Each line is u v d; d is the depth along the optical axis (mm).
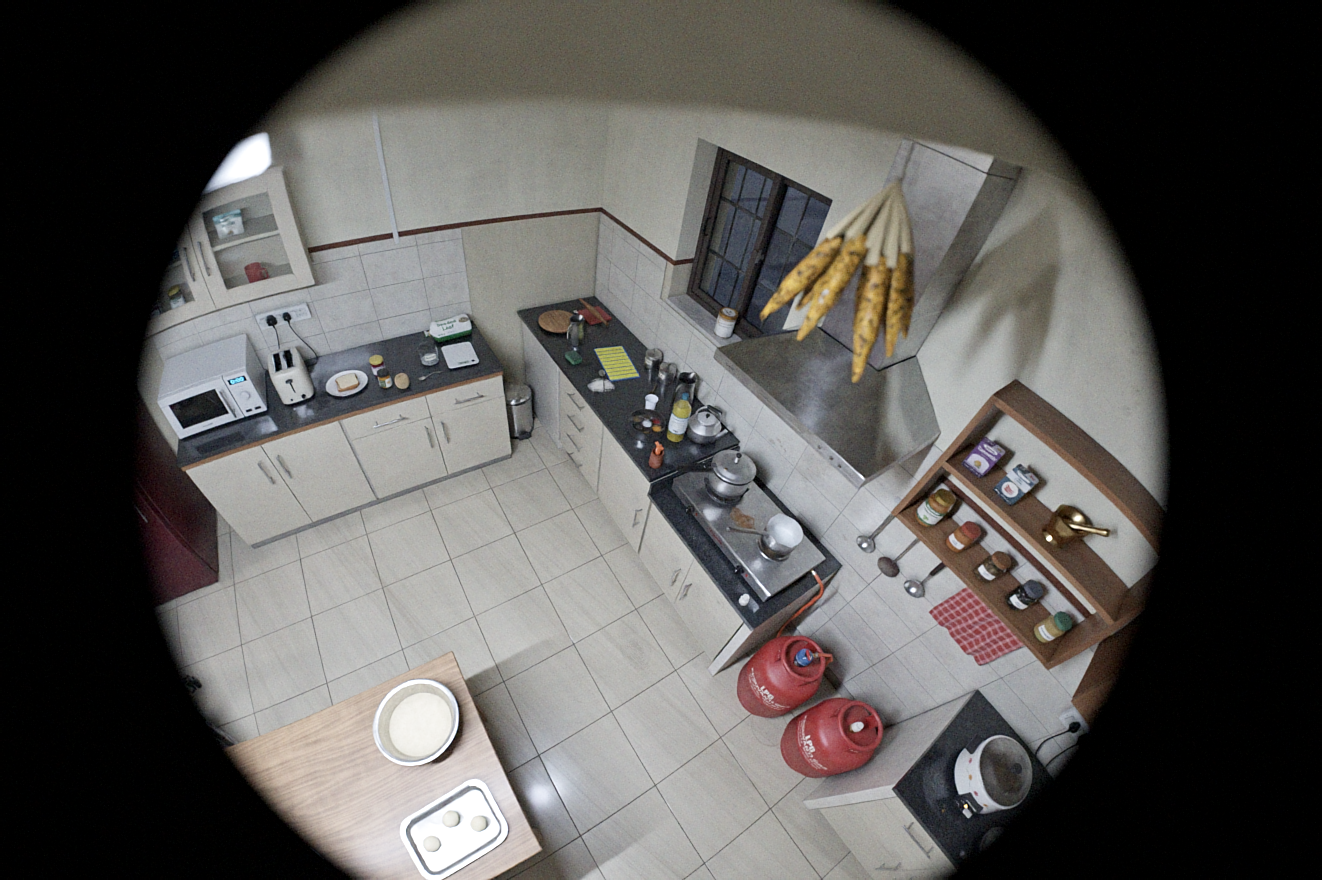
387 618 2337
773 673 1962
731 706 2298
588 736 2111
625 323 3008
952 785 1385
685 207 2170
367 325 2460
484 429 2837
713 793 2007
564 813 1872
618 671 2345
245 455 2017
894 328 658
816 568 2058
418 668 1461
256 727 1834
